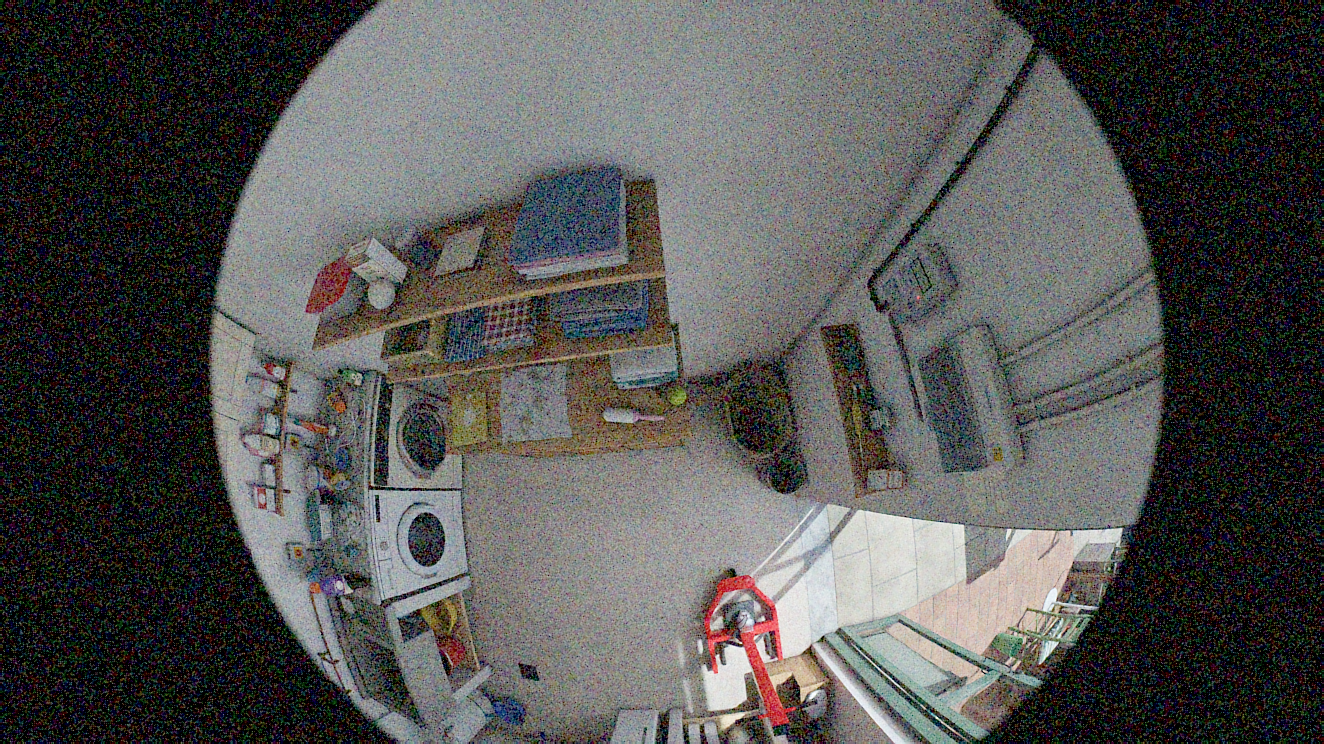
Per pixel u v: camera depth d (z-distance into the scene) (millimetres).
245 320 465
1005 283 423
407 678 692
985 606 1448
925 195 589
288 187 259
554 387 1186
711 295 1098
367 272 457
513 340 774
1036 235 322
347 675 509
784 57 354
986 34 191
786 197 682
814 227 793
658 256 529
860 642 1292
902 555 1694
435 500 1544
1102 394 221
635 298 707
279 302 522
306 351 853
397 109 286
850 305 1068
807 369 1548
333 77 150
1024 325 391
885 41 292
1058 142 199
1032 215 317
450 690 907
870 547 1732
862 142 517
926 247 585
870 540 1748
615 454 1959
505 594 1617
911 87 368
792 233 814
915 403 743
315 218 376
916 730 476
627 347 819
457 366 802
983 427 470
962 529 1715
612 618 1603
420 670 807
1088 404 251
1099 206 168
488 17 216
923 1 191
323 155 266
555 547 1752
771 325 1406
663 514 1839
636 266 523
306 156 238
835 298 1171
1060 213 255
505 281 518
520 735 1144
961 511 564
